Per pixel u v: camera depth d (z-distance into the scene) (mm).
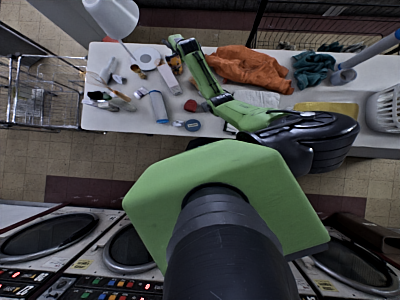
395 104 624
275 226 123
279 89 734
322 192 1612
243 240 54
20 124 814
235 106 326
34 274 812
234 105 332
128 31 518
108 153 1674
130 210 126
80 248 1022
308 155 145
